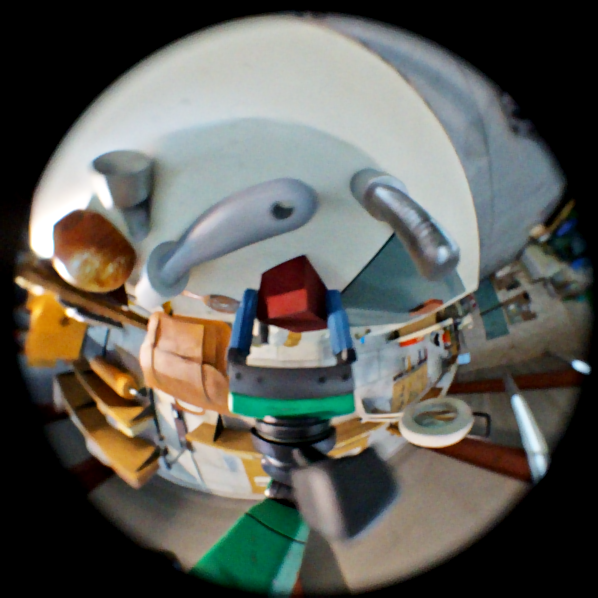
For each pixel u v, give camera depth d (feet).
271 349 2.054
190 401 0.537
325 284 0.512
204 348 0.745
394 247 0.284
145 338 1.126
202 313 0.773
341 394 0.196
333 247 0.328
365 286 0.504
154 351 0.469
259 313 0.351
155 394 0.759
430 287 0.489
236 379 0.196
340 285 0.522
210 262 0.327
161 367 0.460
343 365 0.232
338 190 0.169
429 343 3.211
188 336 0.716
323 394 0.197
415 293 0.567
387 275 0.422
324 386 0.206
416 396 2.146
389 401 2.039
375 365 2.357
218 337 0.870
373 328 1.563
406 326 2.203
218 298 0.553
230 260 0.340
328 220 0.245
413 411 0.507
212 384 0.637
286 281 0.343
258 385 0.197
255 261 0.363
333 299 0.359
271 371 0.216
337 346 0.288
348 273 0.443
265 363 1.934
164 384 0.445
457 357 2.911
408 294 0.580
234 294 0.546
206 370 0.657
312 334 1.576
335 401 0.186
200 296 0.521
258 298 0.374
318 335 1.675
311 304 0.311
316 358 2.175
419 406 0.523
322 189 0.170
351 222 0.244
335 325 0.313
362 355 2.384
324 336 1.613
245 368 0.212
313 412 0.172
